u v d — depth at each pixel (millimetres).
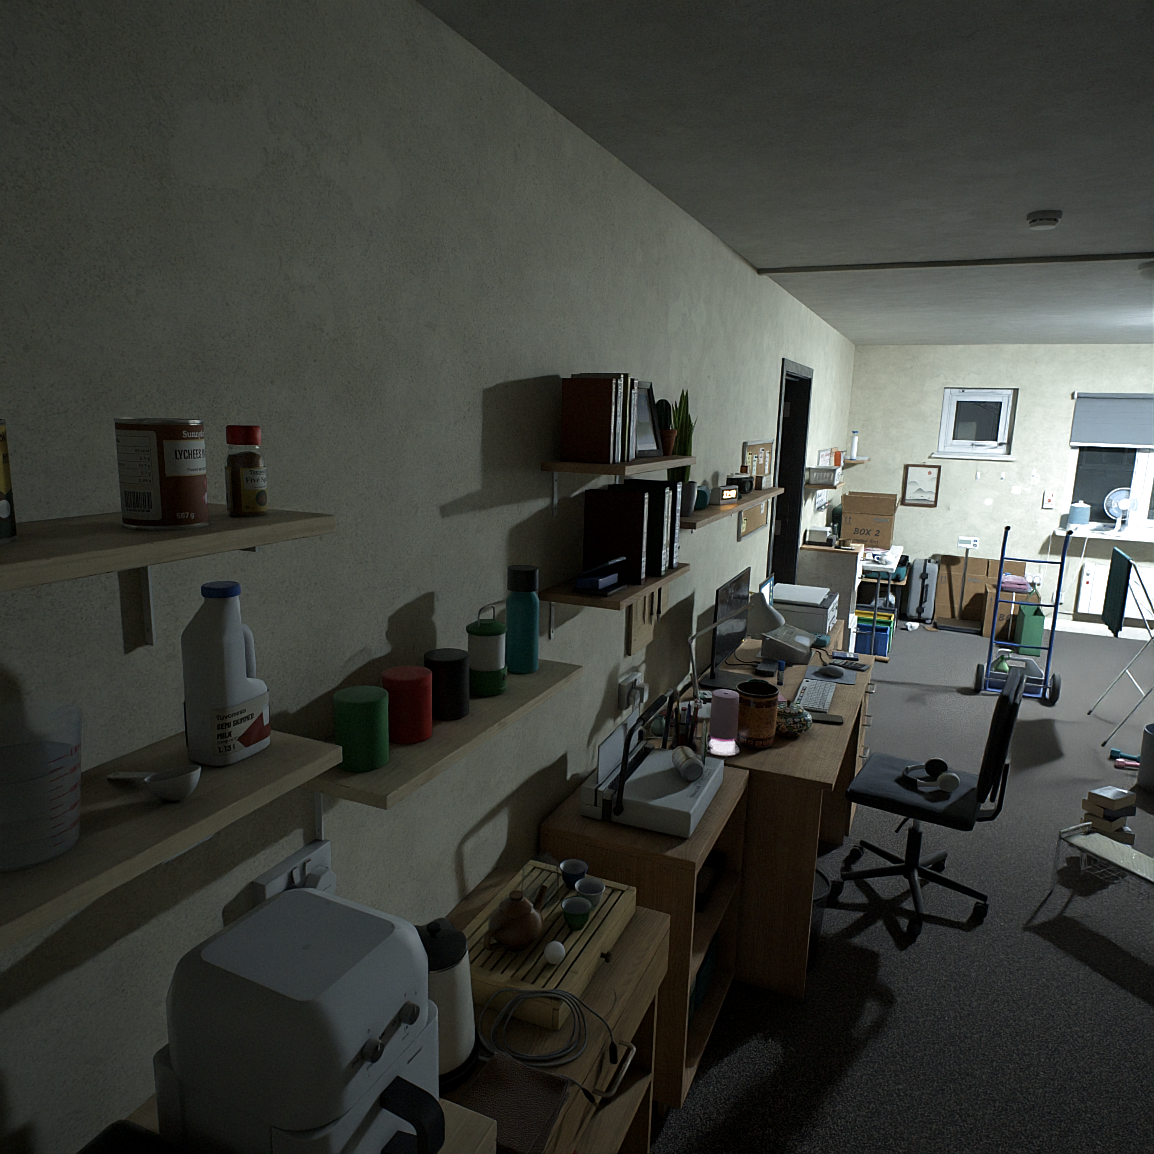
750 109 1846
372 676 1477
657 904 2071
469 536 1732
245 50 1086
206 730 990
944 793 3047
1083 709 5371
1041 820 3852
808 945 2711
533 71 1672
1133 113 1806
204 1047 917
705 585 3569
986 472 7441
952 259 3493
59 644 938
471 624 1596
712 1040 2441
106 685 997
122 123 942
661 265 2638
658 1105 2171
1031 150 2070
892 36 1475
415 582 1569
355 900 1500
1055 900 3208
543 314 1933
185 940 1149
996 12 1378
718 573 3761
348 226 1300
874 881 3304
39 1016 962
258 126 1119
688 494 2617
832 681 3404
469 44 1548
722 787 2416
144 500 844
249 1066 888
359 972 951
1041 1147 2112
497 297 1735
